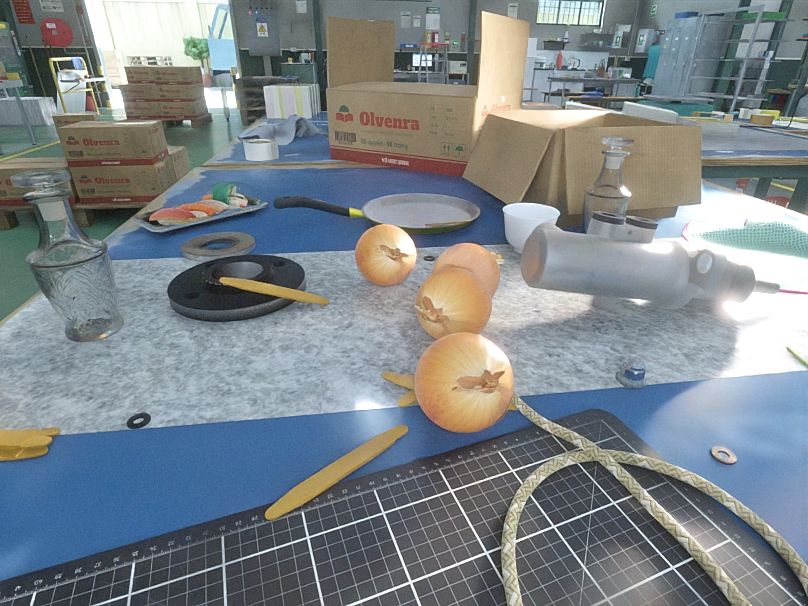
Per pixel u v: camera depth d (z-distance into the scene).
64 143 2.901
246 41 9.791
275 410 0.398
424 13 10.036
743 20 5.106
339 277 0.639
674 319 0.550
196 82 7.324
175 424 0.381
